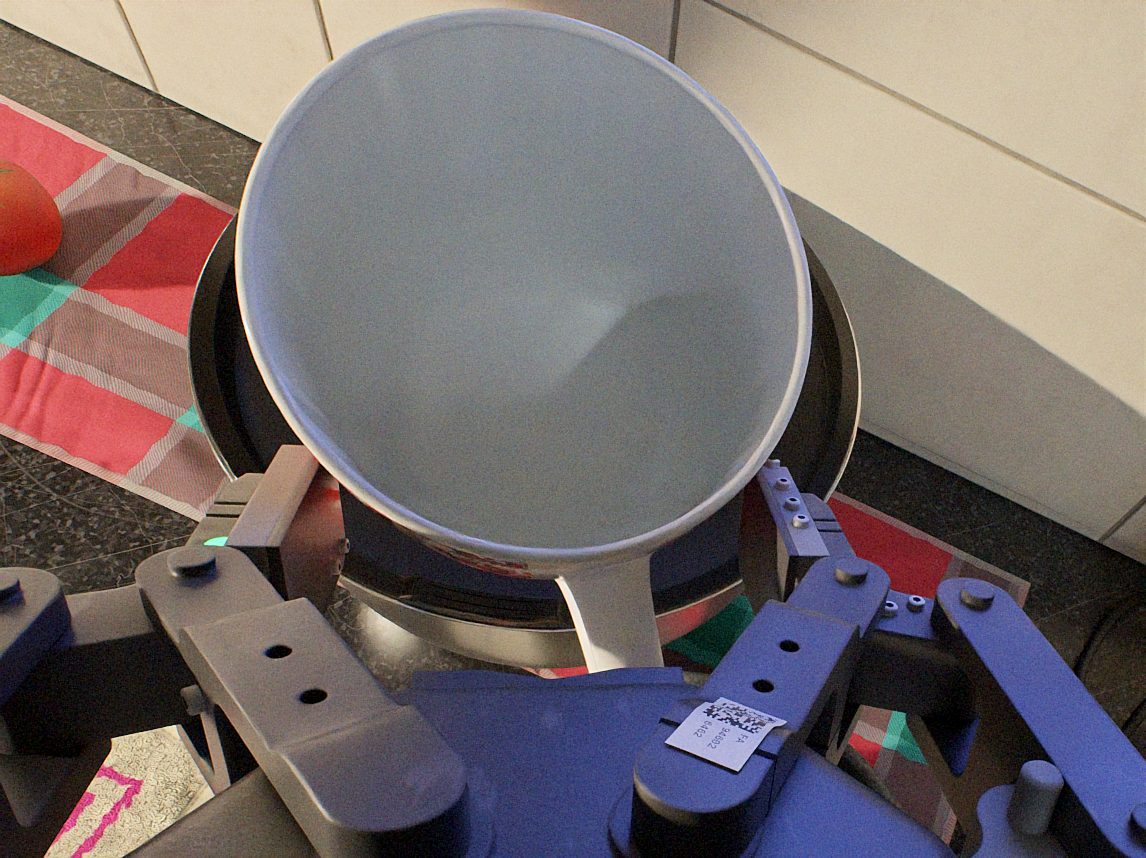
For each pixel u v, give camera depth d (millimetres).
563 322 226
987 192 396
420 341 215
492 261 215
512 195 195
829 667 109
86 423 446
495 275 218
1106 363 448
